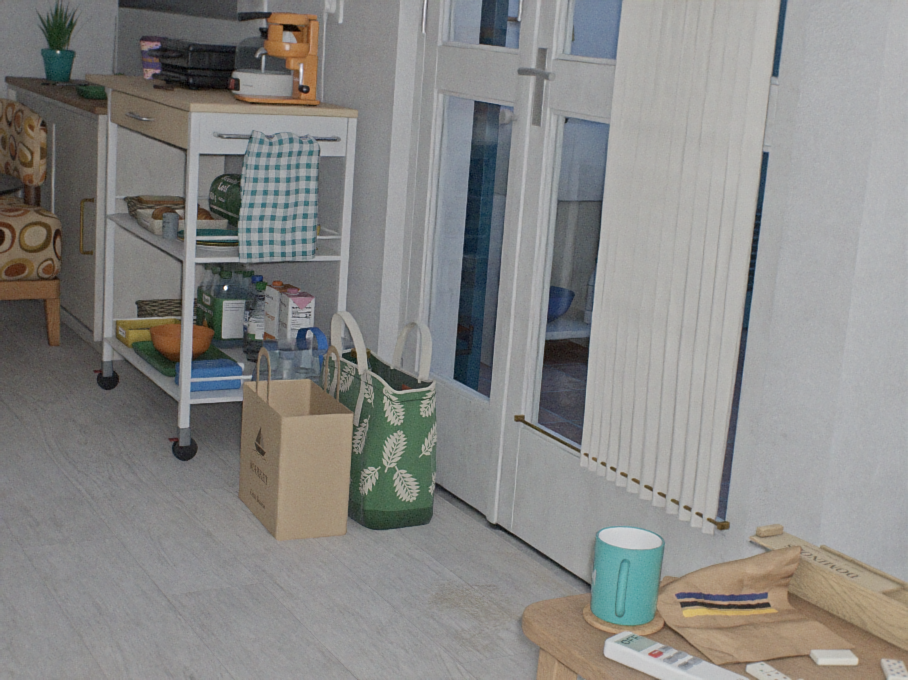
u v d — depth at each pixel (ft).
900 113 7.133
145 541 9.954
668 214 8.686
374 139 11.880
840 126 7.270
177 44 12.647
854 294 7.255
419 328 11.709
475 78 10.748
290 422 9.983
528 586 9.675
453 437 11.255
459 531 10.603
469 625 8.987
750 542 7.989
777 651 5.519
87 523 10.205
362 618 8.970
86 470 11.316
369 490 10.430
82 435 12.187
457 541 10.399
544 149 9.969
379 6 11.707
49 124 15.907
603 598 5.632
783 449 7.727
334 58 12.499
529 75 9.894
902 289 7.405
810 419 7.539
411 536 10.429
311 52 11.745
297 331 12.288
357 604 9.174
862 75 7.127
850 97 7.203
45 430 12.246
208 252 11.653
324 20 12.386
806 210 7.505
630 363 9.084
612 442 9.281
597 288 9.328
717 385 8.310
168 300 14.569
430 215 11.491
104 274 13.371
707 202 8.408
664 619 5.719
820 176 7.407
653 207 8.784
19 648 8.221
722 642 5.524
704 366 8.476
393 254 11.851
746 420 8.231
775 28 7.874
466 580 9.697
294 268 13.446
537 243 10.110
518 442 10.410
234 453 12.014
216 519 10.472
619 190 9.111
